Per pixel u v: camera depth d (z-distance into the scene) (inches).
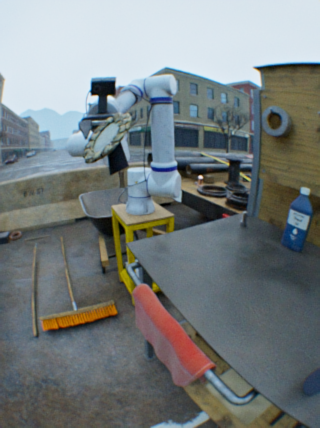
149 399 24.28
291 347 8.58
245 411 12.72
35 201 102.59
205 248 24.21
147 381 29.27
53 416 13.93
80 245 87.66
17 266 65.32
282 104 22.46
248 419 10.73
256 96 26.28
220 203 57.07
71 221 111.60
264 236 26.54
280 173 26.80
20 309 43.97
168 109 36.56
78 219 117.88
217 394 17.93
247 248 23.63
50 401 18.04
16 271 62.02
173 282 18.17
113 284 63.31
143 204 48.25
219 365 24.17
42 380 23.23
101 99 16.00
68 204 112.78
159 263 21.31
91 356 34.72
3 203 91.19
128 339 41.61
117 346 39.02
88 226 108.36
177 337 12.30
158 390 26.79
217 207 56.39
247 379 7.29
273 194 35.77
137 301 17.85
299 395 4.00
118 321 47.57
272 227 29.46
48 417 13.00
